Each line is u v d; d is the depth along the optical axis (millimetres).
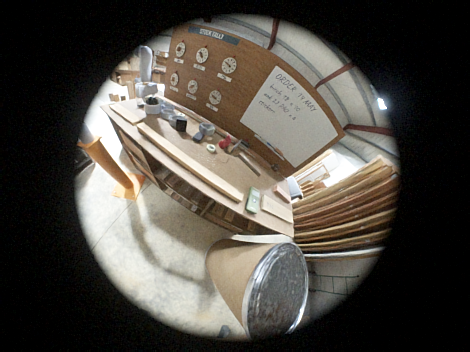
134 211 600
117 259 271
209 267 558
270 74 344
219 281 349
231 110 599
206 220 1032
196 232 885
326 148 525
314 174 2772
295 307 163
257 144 745
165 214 800
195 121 600
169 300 310
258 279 232
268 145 681
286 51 1371
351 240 607
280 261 313
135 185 716
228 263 415
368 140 1217
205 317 315
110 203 449
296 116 476
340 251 1009
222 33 190
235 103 552
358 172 879
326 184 2386
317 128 464
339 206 1057
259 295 182
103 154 269
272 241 1323
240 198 383
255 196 442
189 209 899
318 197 1640
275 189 603
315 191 2297
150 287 305
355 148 1732
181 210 932
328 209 1215
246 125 651
